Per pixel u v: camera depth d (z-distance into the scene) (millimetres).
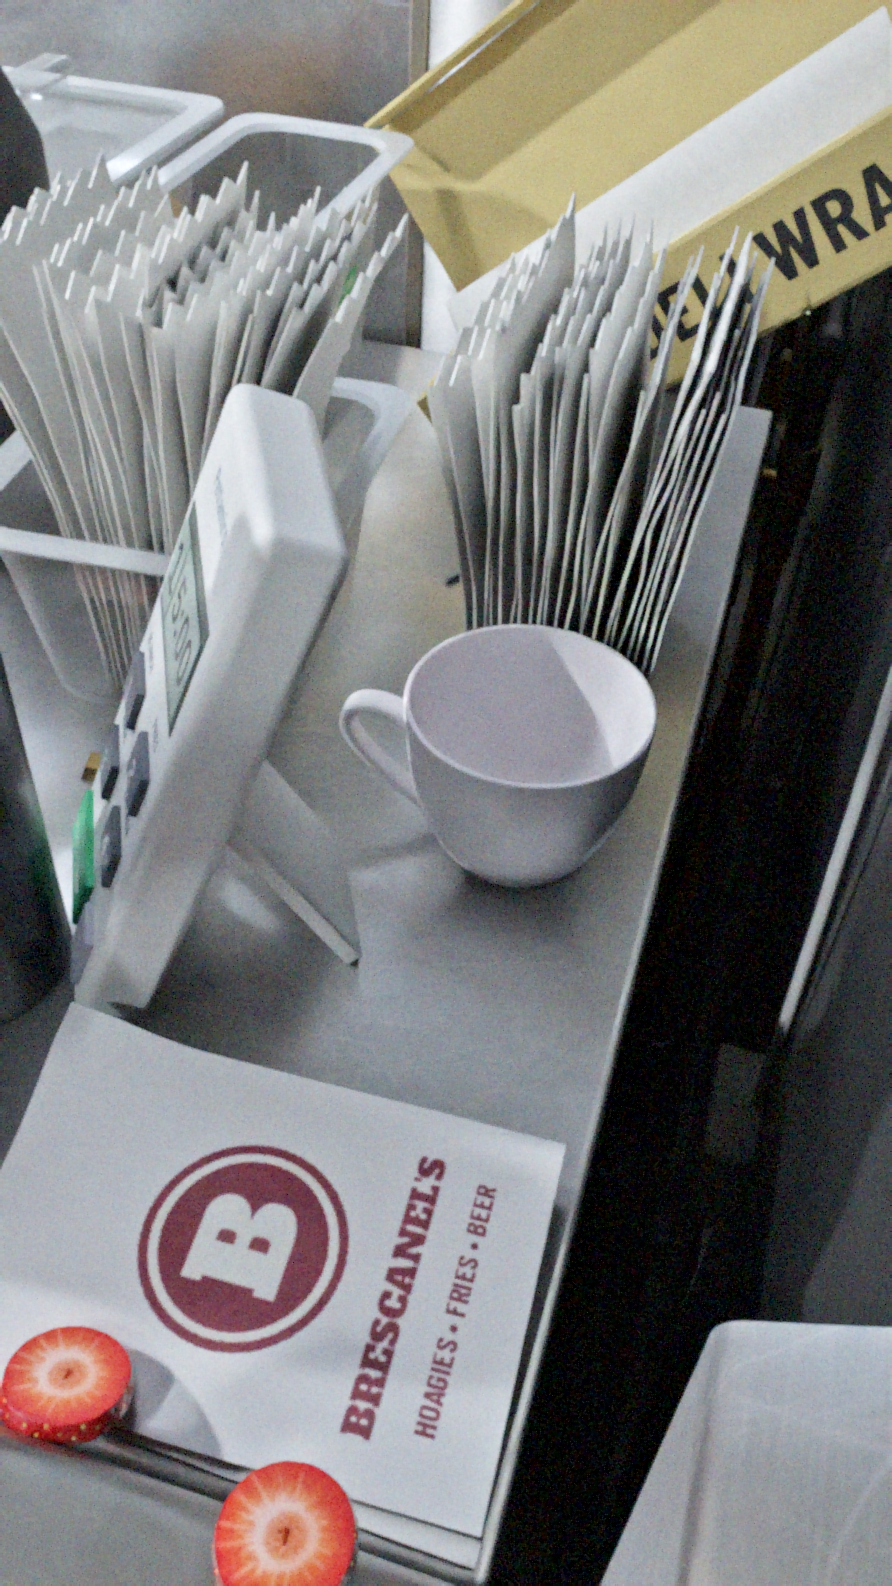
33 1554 310
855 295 2131
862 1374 175
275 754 563
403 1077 446
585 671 513
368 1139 411
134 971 434
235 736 371
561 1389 1262
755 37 646
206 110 716
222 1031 457
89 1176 401
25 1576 306
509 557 514
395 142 701
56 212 496
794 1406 176
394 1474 348
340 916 476
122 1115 415
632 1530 243
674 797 555
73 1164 404
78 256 478
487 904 505
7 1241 388
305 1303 378
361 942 489
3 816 404
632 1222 851
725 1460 175
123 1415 357
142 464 511
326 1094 421
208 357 485
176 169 656
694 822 1841
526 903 507
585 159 708
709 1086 685
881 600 690
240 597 340
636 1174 1435
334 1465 349
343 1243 389
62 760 554
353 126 717
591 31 673
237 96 800
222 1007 464
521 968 483
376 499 717
